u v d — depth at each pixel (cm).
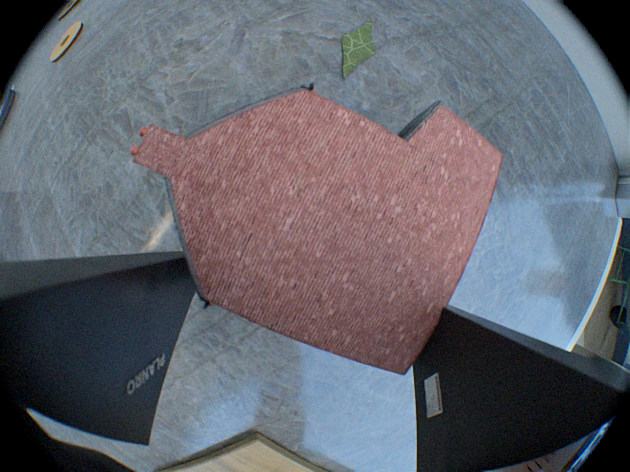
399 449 15.5
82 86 11.1
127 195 12.5
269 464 13.8
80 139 11.7
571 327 15.7
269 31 11.9
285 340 13.8
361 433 15.0
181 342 13.6
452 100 12.9
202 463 13.7
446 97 12.8
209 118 12.4
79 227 12.4
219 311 13.5
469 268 14.0
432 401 6.5
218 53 11.9
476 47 12.4
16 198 11.3
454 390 5.7
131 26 10.8
